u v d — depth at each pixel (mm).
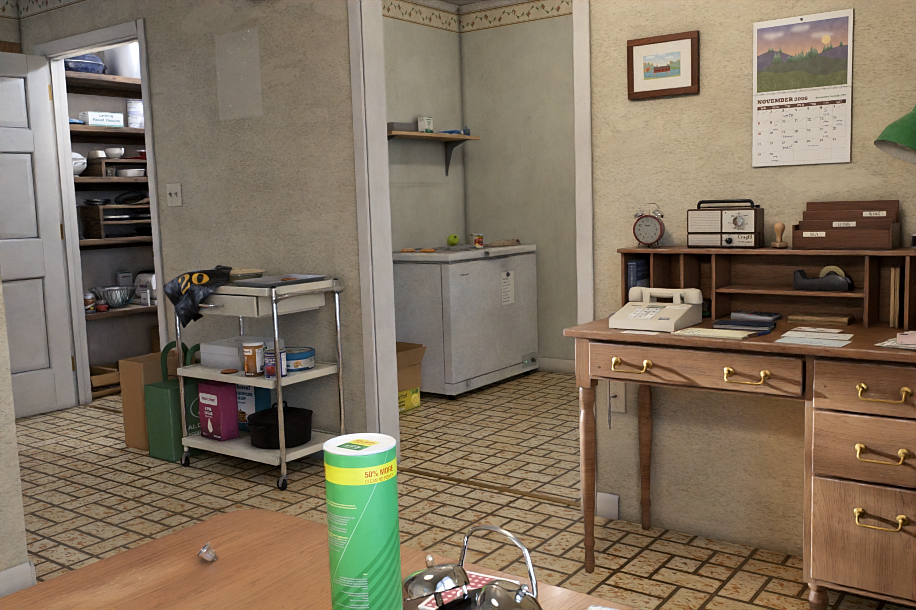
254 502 3423
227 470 3852
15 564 2657
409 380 4797
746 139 2700
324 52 3694
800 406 2696
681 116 2813
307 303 3701
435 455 3976
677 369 2404
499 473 3685
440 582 606
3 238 4816
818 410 2200
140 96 5936
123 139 5848
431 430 4411
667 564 2727
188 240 4380
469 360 5107
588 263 3054
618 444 3083
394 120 5424
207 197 4255
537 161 5683
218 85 4115
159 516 3302
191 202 4332
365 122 3604
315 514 3269
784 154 2631
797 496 2732
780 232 2582
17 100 4832
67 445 4353
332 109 3705
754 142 2679
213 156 4194
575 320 5651
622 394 3043
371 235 3656
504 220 5885
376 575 787
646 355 2454
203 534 1075
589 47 2964
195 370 3763
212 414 3829
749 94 2679
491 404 4927
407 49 5495
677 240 2869
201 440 3851
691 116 2794
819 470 2210
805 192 2615
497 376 5353
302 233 3896
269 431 3651
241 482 3678
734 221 2622
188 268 4406
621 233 2984
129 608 881
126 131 5495
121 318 5935
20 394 4918
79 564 2876
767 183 2678
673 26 2795
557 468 3727
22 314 4909
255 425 3675
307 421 3734
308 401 3997
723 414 2844
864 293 2409
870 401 2120
